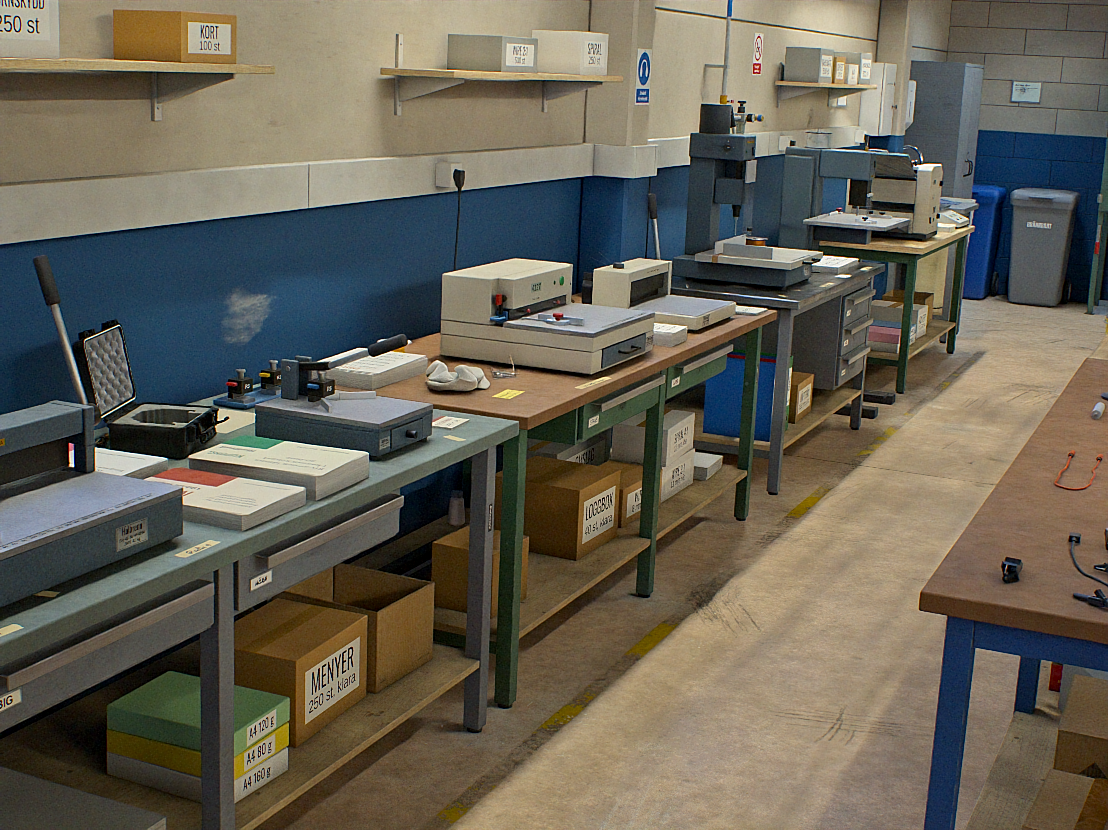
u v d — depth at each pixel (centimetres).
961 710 251.9
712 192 648.8
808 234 785.3
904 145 1115.5
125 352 346.5
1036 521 289.5
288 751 330.6
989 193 1188.5
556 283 469.1
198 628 274.9
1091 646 241.8
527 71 494.6
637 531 499.6
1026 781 331.8
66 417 271.5
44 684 239.5
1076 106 1206.5
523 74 486.8
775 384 616.1
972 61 1232.5
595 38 540.2
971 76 1114.5
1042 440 356.2
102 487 269.5
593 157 595.9
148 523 264.4
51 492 265.1
